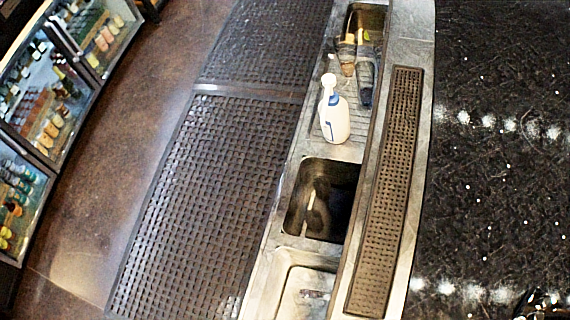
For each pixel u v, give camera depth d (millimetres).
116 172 2272
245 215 1956
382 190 773
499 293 605
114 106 2565
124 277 1913
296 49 2453
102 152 2379
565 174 679
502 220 673
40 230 2178
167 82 2559
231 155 2150
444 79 863
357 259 707
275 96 2301
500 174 720
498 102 802
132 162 2283
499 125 774
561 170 686
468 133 782
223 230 1938
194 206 2049
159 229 2020
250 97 2327
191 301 1787
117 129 2448
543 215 652
